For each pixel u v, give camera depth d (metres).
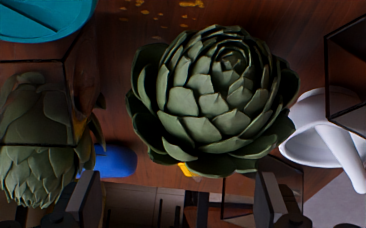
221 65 0.279
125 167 0.542
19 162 0.354
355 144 0.472
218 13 0.319
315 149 0.483
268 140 0.346
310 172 0.641
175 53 0.295
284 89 0.355
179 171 0.655
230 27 0.311
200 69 0.280
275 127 0.369
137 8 0.311
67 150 0.381
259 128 0.323
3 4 0.211
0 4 0.210
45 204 0.399
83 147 0.379
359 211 1.359
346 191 1.392
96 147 0.535
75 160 0.402
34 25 0.233
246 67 0.290
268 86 0.308
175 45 0.295
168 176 0.676
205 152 0.341
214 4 0.309
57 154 0.372
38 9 0.222
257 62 0.311
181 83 0.288
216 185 0.710
